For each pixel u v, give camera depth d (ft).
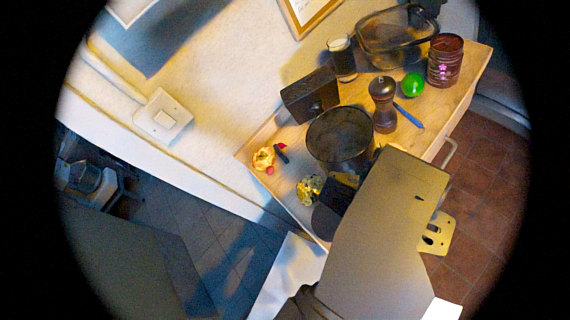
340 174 0.855
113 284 2.997
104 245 3.534
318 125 1.152
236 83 1.686
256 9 1.480
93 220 3.784
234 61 1.585
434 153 1.689
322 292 0.378
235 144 1.979
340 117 1.153
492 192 3.446
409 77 1.569
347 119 1.156
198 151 1.769
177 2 1.153
